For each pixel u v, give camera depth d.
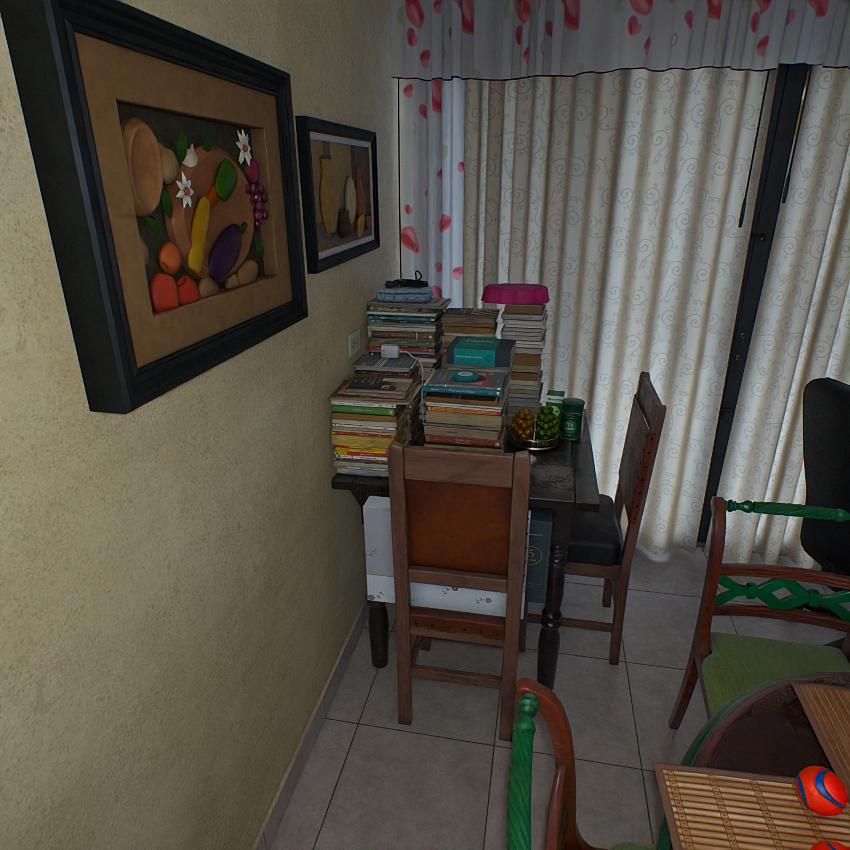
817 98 2.131
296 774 1.755
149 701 1.040
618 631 2.140
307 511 1.716
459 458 1.535
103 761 0.934
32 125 0.717
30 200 0.733
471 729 1.943
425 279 2.557
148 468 0.993
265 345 1.383
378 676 2.152
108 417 0.892
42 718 0.807
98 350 0.814
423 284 2.109
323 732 1.935
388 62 2.210
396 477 1.592
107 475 0.899
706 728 1.073
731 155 2.182
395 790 1.749
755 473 2.592
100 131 0.775
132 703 0.994
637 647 2.282
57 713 0.833
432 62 2.178
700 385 2.570
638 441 1.995
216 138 1.097
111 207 0.804
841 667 1.566
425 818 1.672
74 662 0.858
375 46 2.043
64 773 0.854
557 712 1.034
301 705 1.776
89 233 0.754
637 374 2.538
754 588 1.644
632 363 2.519
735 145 2.199
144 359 0.893
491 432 1.754
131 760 1.002
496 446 1.776
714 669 1.567
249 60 1.098
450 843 1.609
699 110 2.214
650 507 2.788
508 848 0.798
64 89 0.696
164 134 0.951
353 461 1.848
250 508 1.365
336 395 1.777
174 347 0.964
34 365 0.755
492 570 1.704
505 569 1.694
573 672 2.167
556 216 2.352
